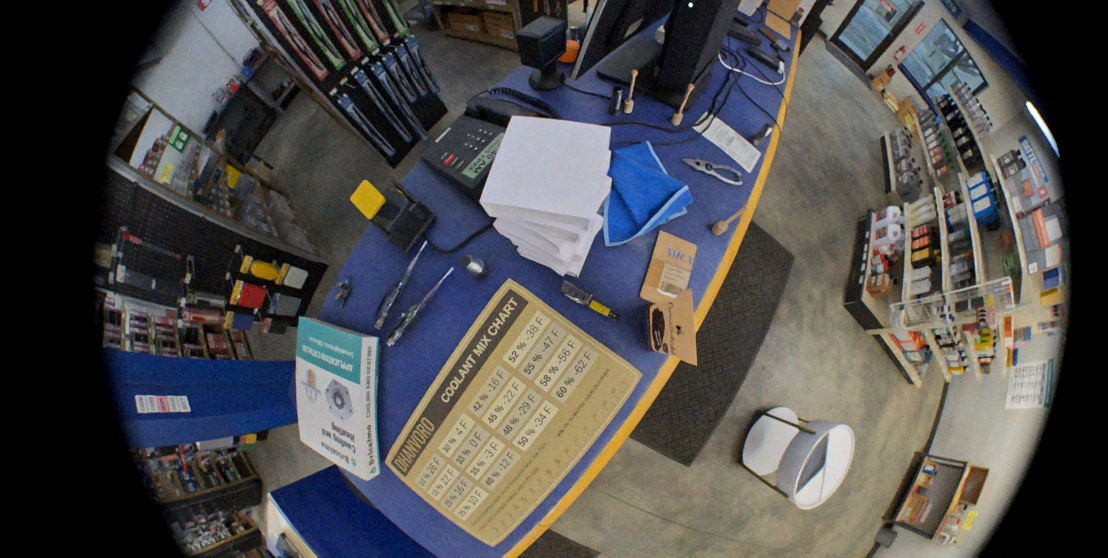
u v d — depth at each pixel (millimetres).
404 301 426
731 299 1444
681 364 1360
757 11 719
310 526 304
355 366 341
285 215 1364
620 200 466
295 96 2001
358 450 305
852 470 1116
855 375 1315
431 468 357
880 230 1275
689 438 1268
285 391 401
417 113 1497
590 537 1117
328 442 302
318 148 1714
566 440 379
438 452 365
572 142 236
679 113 484
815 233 1556
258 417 272
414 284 433
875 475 1058
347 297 424
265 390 336
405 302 425
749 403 1309
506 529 333
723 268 474
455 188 474
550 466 368
